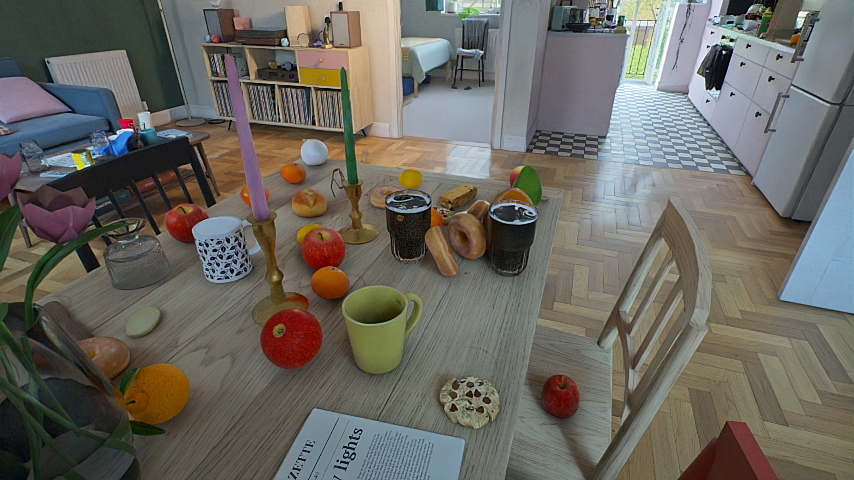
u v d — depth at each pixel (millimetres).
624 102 5551
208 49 4007
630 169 3433
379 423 516
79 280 784
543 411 896
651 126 4552
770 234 2513
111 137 2624
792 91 2755
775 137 2882
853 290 1838
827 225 1764
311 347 578
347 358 620
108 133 3170
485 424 522
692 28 5769
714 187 3120
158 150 1143
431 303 731
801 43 2645
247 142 572
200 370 599
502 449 498
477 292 759
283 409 544
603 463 723
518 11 3324
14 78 3056
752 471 354
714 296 1995
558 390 857
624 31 3863
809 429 1386
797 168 2529
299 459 476
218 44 3867
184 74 4618
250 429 519
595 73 4003
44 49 3456
